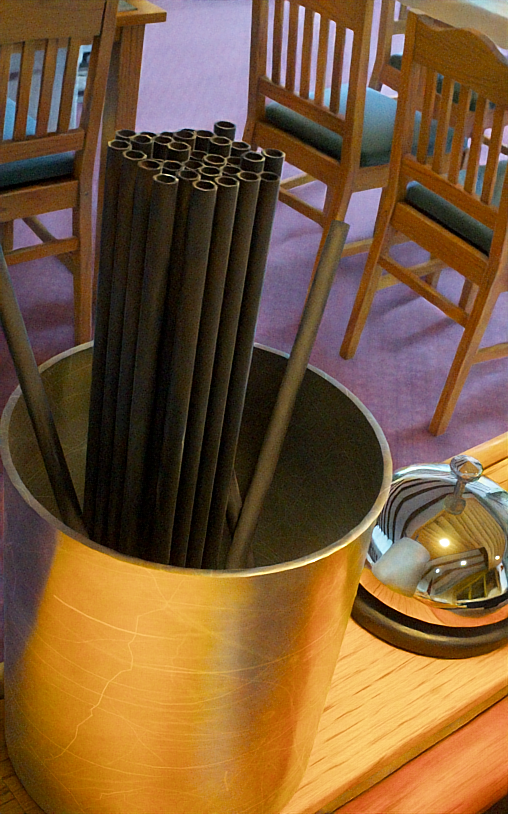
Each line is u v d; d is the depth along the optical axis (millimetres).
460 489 418
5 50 1987
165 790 308
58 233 2978
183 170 255
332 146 2603
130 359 281
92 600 270
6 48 1985
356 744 378
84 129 2230
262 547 380
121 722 293
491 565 406
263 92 2655
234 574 258
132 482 299
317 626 289
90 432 308
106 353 292
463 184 2460
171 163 259
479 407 2577
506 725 396
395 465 2351
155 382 282
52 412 328
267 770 320
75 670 288
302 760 341
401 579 407
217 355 283
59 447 305
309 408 340
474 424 2518
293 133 2848
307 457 349
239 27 4719
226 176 255
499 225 2184
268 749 312
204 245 256
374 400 2539
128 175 257
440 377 2659
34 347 2522
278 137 2680
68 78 2119
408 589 406
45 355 2502
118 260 271
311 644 293
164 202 250
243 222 261
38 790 333
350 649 414
